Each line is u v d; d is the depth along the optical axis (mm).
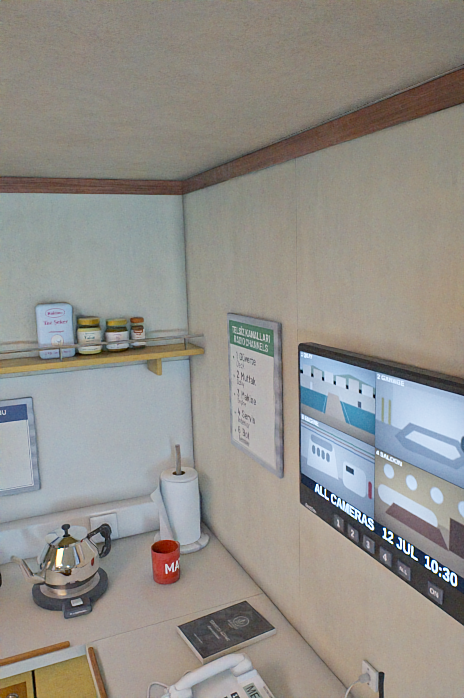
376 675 1104
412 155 895
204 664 1300
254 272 1447
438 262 865
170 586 1611
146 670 1286
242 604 1495
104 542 1871
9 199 1684
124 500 1937
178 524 1797
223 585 1608
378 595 1085
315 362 1068
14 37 630
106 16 583
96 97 875
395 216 944
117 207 1810
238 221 1507
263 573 1567
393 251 956
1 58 694
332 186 1100
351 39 666
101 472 1904
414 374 827
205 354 1828
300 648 1343
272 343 1362
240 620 1430
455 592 788
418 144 881
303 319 1246
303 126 1119
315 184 1154
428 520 823
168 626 1437
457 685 911
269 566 1527
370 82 839
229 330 1595
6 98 866
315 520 1278
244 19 600
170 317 1929
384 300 989
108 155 1372
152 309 1901
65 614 1474
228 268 1596
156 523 1936
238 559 1728
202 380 1876
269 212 1345
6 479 1775
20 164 1463
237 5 566
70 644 1381
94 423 1872
